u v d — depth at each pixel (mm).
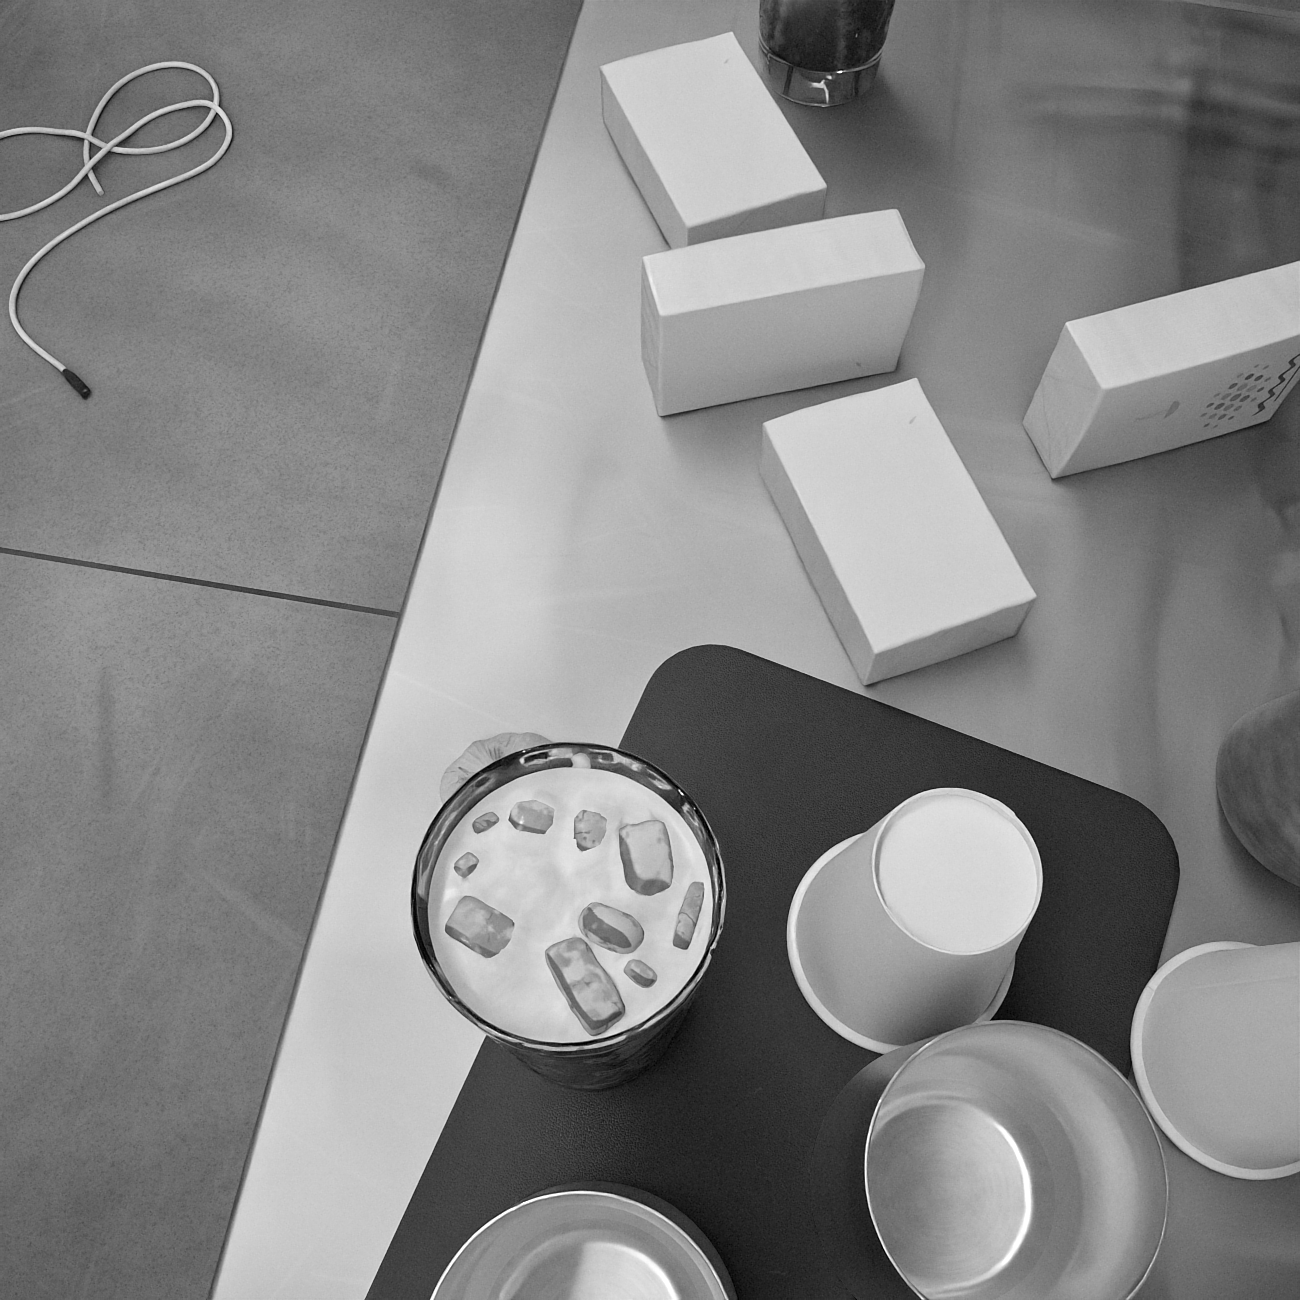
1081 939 451
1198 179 605
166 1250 1193
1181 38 645
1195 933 457
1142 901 457
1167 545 522
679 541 523
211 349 1625
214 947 1313
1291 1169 420
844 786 475
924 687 496
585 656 502
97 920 1324
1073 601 512
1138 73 634
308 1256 413
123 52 1851
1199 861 468
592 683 497
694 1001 443
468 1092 431
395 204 1724
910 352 562
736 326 504
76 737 1408
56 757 1398
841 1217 350
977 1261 399
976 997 401
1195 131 618
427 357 1618
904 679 498
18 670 1441
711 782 476
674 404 541
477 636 505
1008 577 478
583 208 596
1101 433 503
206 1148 1232
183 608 1473
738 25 647
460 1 1890
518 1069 434
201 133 1781
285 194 1732
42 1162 1225
